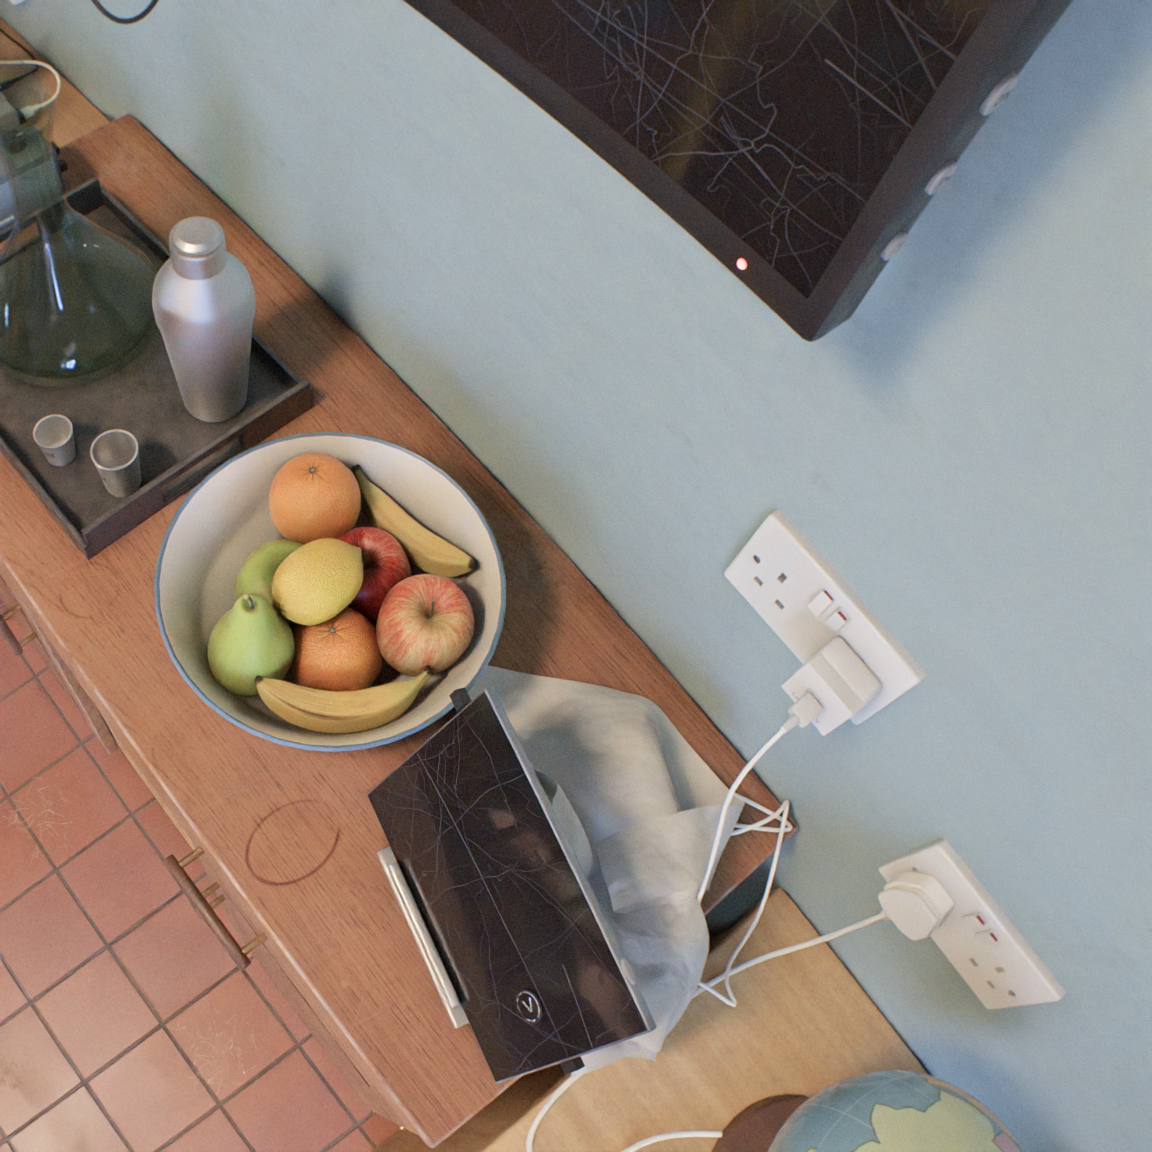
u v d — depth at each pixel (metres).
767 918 0.890
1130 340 0.368
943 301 0.433
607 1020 0.633
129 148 1.033
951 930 0.699
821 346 0.515
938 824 0.662
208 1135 1.533
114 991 1.597
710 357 0.594
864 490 0.551
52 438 0.899
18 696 1.743
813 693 0.637
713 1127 0.835
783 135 0.350
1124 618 0.445
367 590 0.788
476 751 0.689
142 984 1.601
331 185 0.829
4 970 1.603
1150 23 0.305
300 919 0.786
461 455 0.913
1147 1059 0.593
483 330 0.785
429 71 0.633
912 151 0.312
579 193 0.597
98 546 0.868
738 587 0.698
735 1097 0.842
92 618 0.860
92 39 1.017
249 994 1.599
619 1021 0.624
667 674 0.852
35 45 1.156
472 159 0.659
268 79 0.797
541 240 0.657
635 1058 0.853
